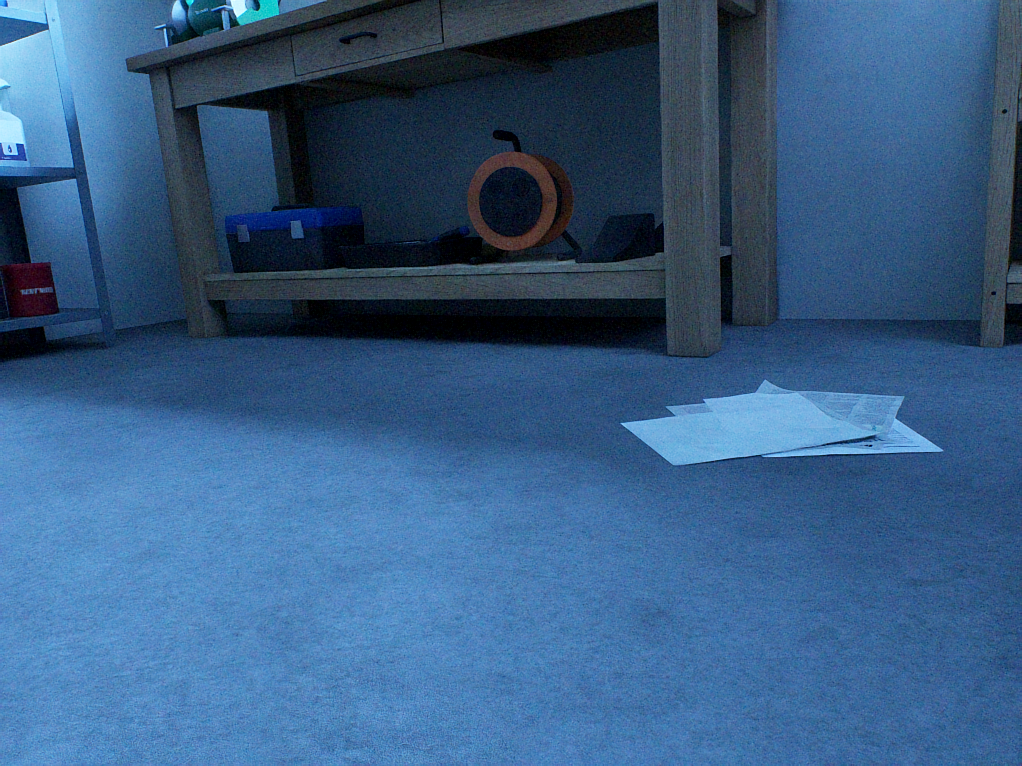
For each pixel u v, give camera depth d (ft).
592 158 7.534
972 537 2.324
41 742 1.666
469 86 8.118
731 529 2.493
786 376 4.600
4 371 6.932
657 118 7.112
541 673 1.779
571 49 7.079
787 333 6.078
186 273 8.245
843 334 5.862
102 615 2.214
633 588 2.148
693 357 5.377
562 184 6.608
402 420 4.191
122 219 9.790
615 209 7.512
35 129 8.905
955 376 4.314
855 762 1.438
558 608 2.067
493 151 8.118
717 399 4.142
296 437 3.993
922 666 1.713
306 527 2.761
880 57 6.073
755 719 1.573
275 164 9.240
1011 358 4.663
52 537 2.844
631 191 7.387
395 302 9.270
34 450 4.106
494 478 3.143
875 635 1.843
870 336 5.701
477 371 5.417
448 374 5.382
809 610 1.973
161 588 2.358
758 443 3.318
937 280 6.166
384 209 9.072
